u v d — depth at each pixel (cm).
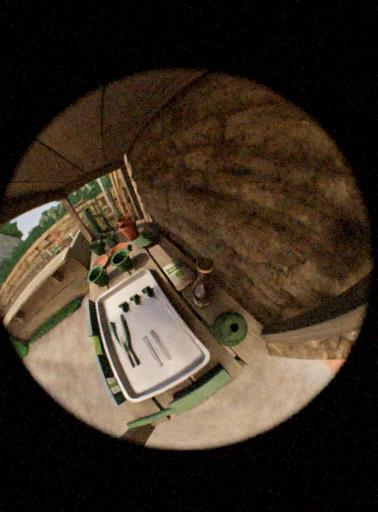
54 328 43.4
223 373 13.8
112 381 15.0
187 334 25.3
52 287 43.1
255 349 19.0
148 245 55.8
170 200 37.8
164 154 23.7
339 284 5.7
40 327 36.4
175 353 22.2
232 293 39.5
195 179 23.2
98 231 74.4
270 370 24.1
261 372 25.2
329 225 6.2
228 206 20.5
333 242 6.3
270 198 11.9
